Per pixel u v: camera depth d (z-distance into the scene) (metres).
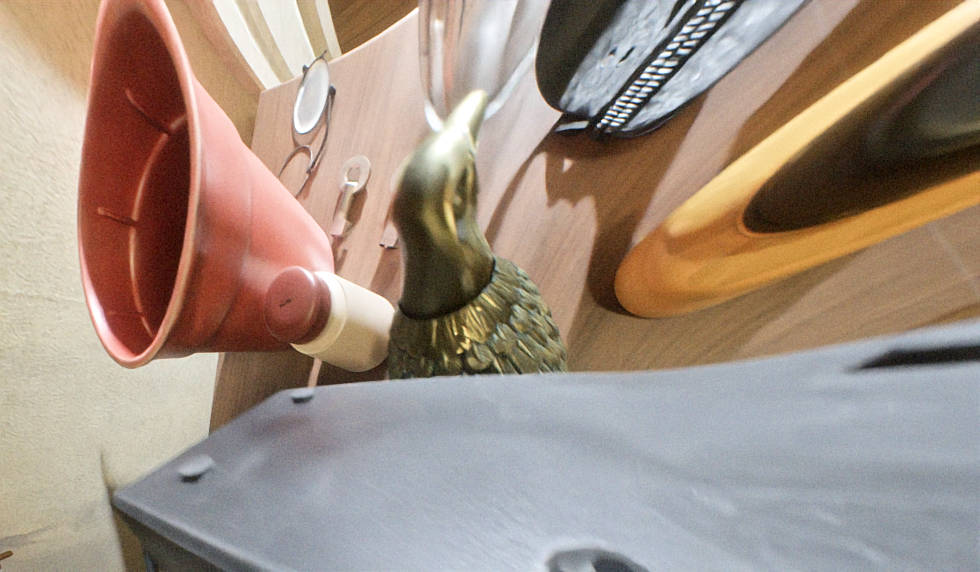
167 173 0.157
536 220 0.117
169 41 0.073
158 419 0.346
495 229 0.131
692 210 0.076
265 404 0.071
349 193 0.170
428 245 0.059
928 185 0.061
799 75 0.082
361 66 0.141
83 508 0.330
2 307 0.178
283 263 0.150
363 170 0.160
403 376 0.094
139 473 0.370
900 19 0.078
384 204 0.164
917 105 0.057
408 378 0.091
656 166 0.092
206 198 0.094
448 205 0.052
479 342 0.069
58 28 0.128
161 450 0.378
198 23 0.160
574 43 0.094
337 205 0.185
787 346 0.087
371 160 0.158
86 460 0.300
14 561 0.290
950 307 0.079
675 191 0.091
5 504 0.254
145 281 0.205
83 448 0.290
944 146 0.056
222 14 0.155
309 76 0.161
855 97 0.066
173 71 0.094
